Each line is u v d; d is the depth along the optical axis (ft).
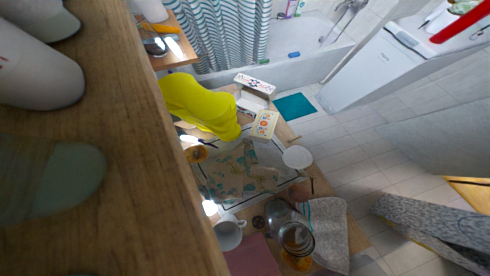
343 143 4.404
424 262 3.333
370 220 3.641
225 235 1.122
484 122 2.586
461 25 1.800
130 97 0.392
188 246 0.269
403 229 3.074
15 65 0.272
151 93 0.398
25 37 0.309
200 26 2.108
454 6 1.887
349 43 3.464
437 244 2.531
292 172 1.411
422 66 2.350
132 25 0.535
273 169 1.354
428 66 2.467
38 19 0.391
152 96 0.394
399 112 4.226
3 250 0.264
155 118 0.369
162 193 0.303
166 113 0.411
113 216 0.286
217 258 0.279
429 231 2.501
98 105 0.382
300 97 4.987
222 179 1.321
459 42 2.086
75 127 0.357
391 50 2.431
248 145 1.496
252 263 1.121
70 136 0.348
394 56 2.434
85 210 0.290
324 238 1.136
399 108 4.176
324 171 4.084
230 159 1.323
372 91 3.052
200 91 0.783
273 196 1.331
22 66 0.281
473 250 2.348
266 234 1.191
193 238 0.274
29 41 0.312
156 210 0.291
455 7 1.876
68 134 0.350
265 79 3.782
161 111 0.384
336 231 1.144
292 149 1.497
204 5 2.068
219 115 0.728
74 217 0.285
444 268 3.295
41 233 0.275
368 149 4.340
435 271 3.274
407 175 4.064
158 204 0.295
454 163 3.424
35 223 0.281
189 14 2.168
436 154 3.599
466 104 2.605
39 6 0.380
